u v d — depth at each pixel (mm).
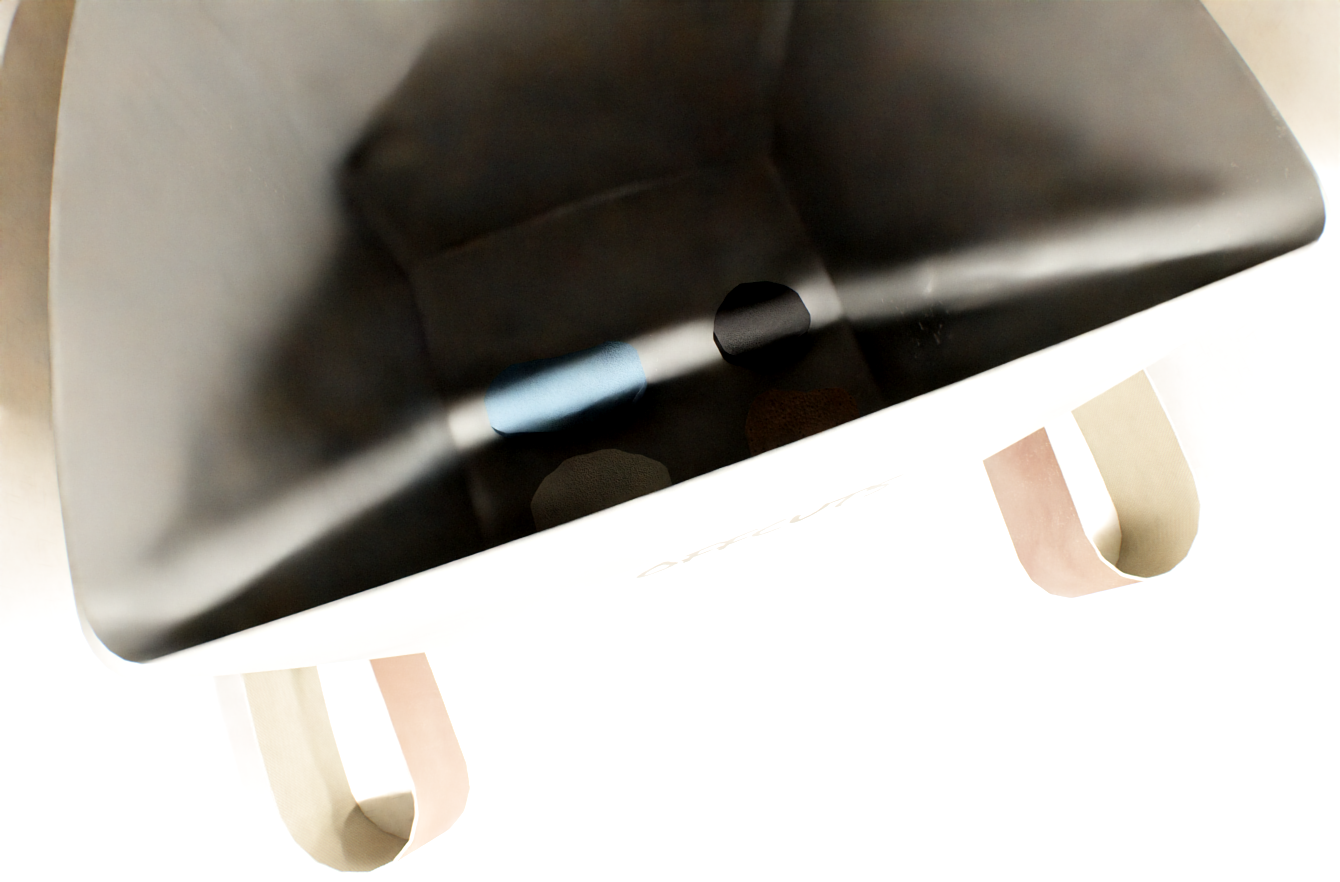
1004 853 543
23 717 249
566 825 458
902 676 473
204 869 327
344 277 402
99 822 268
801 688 474
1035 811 550
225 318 254
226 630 192
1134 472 457
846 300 518
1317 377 331
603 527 142
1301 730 544
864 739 574
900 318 448
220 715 409
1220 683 564
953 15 288
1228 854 522
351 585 286
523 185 519
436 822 403
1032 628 476
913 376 456
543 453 513
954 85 310
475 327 537
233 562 210
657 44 440
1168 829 535
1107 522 490
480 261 550
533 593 205
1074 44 229
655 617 489
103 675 317
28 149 356
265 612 217
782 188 553
